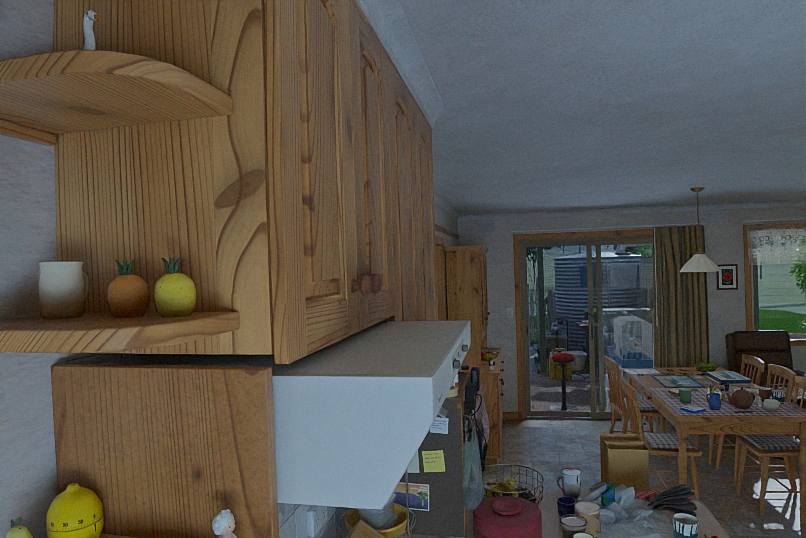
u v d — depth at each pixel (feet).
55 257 2.261
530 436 18.099
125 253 2.194
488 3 3.639
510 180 11.785
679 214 18.950
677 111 6.489
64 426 2.173
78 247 2.240
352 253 2.955
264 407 1.995
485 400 15.533
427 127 5.967
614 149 8.716
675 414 11.750
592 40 4.304
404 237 4.446
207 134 2.115
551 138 7.810
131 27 2.181
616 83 5.395
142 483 2.103
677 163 10.173
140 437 2.101
